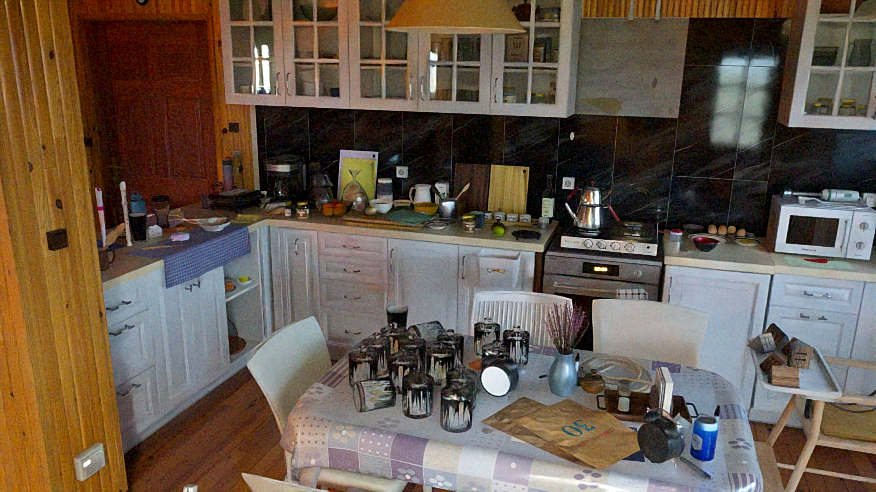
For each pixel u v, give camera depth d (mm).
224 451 3309
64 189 2458
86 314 2614
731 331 3514
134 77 4958
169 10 4660
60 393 2532
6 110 2211
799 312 3406
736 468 1910
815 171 3738
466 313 3934
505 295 2961
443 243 3862
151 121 5012
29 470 2544
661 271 4133
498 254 3772
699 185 3934
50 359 2473
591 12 3874
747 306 3461
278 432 3486
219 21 4571
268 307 4291
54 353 2487
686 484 1833
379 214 4213
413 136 4368
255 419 3607
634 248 3586
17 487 2595
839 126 3364
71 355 2566
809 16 3281
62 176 2445
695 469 1893
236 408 3716
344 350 4304
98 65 5004
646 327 2894
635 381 2424
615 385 2403
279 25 4080
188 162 4994
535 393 2334
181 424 3544
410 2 2271
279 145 4669
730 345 3534
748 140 3797
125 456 3252
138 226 3514
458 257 3863
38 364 2418
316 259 4132
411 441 2010
